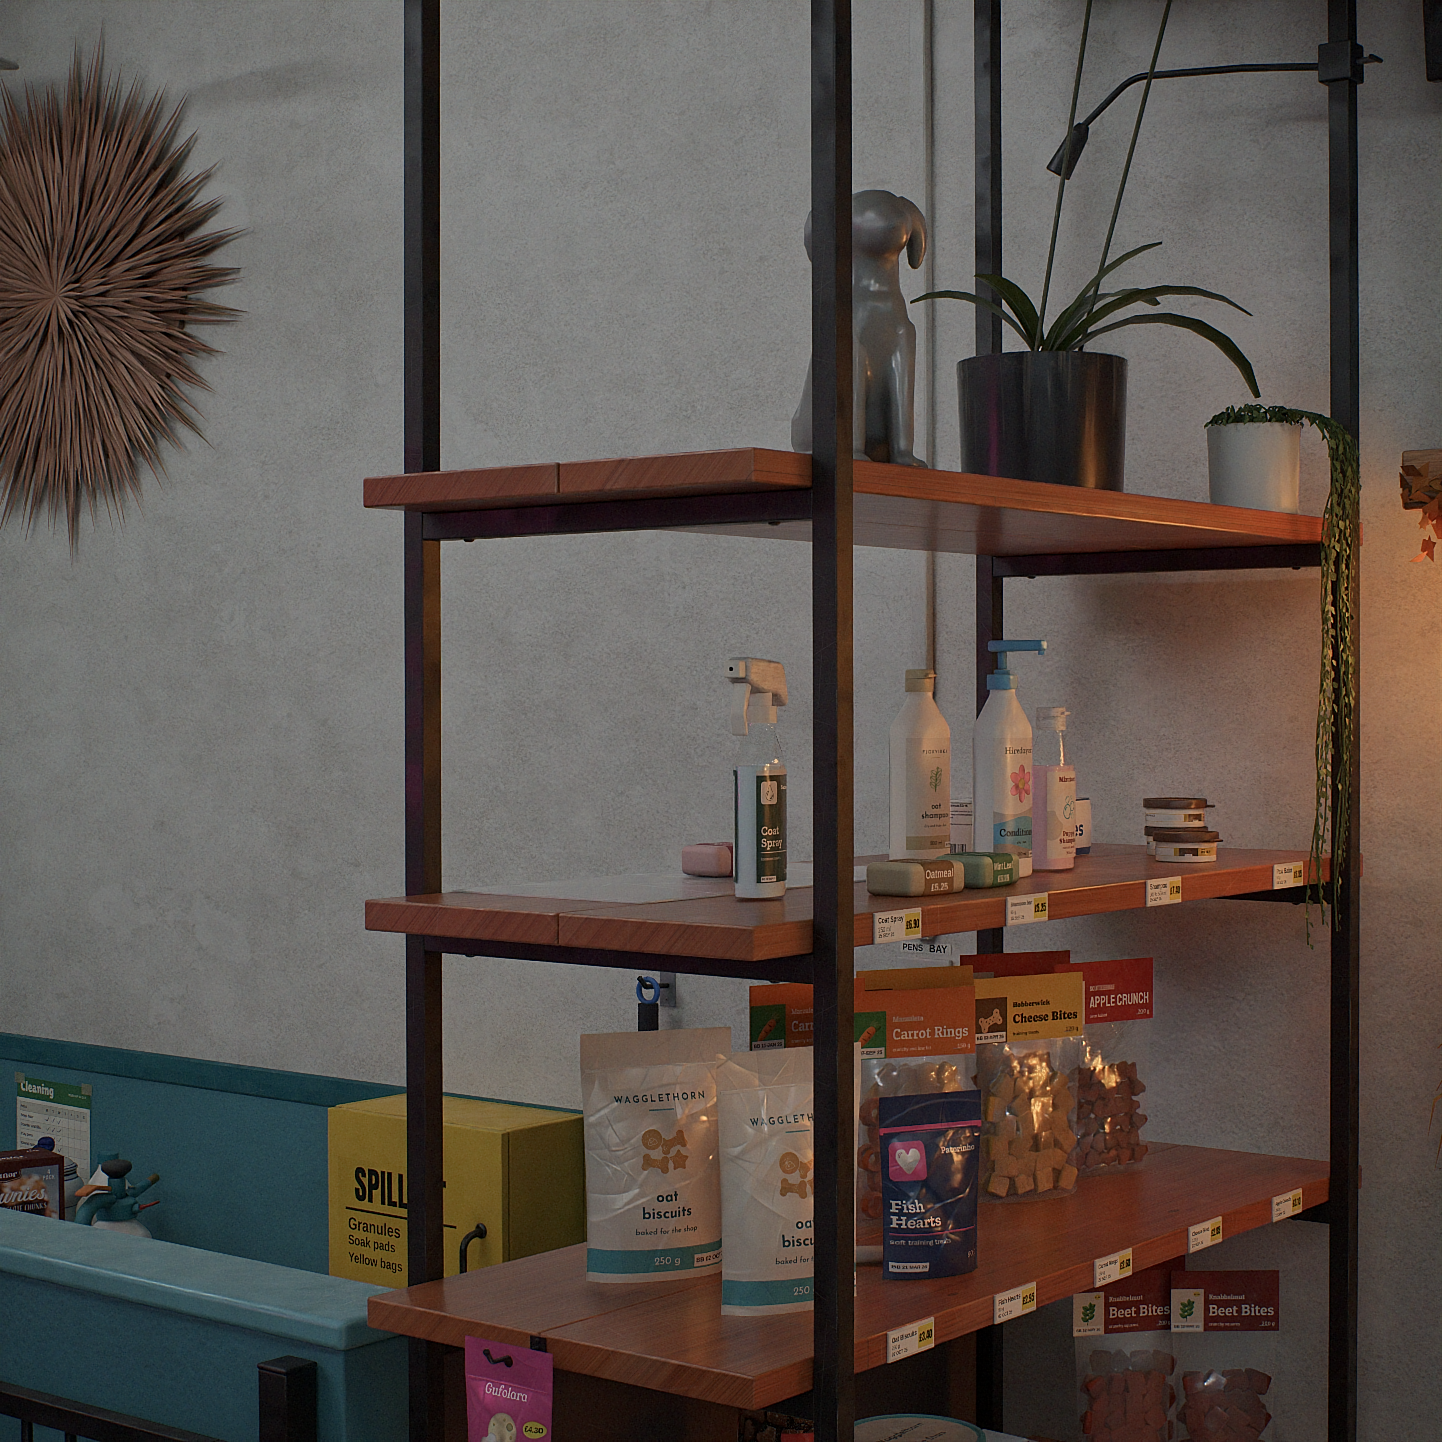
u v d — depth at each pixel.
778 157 3.512
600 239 3.713
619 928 2.114
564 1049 3.770
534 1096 3.808
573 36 3.742
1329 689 3.015
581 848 3.746
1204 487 3.114
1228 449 2.818
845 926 2.082
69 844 4.491
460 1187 3.646
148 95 4.342
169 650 4.317
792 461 2.067
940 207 3.348
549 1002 3.788
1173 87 3.134
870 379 2.301
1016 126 3.275
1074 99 2.805
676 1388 2.081
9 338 4.501
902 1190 2.369
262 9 4.162
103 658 4.427
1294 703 3.043
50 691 4.520
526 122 3.801
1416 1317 2.952
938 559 3.355
